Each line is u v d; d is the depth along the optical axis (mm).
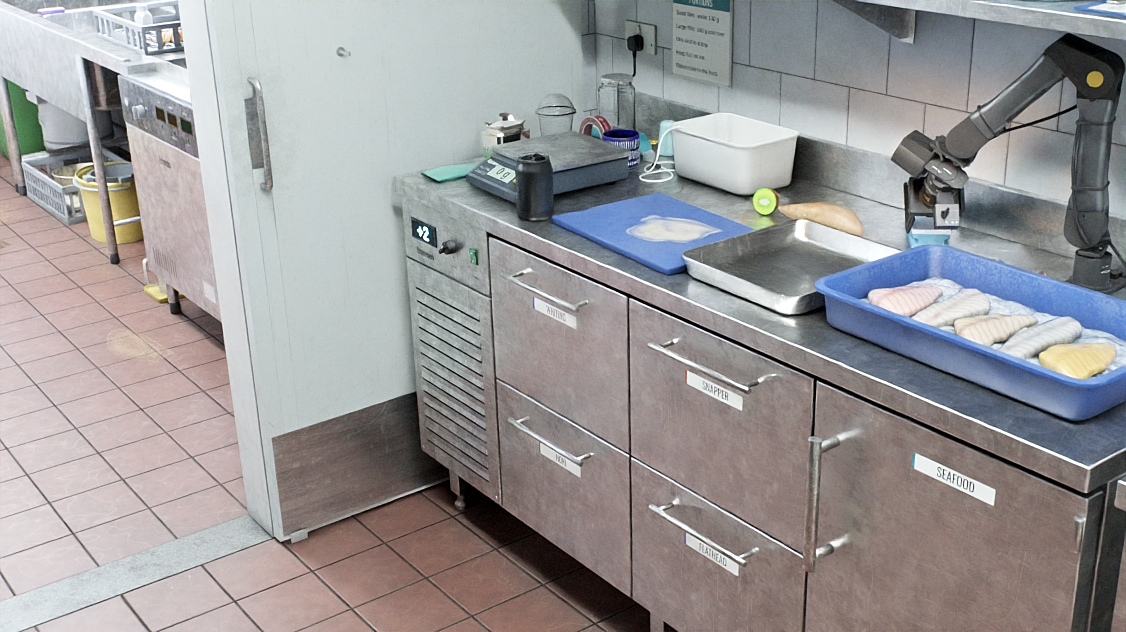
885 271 2301
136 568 3258
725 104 3188
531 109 3413
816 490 2146
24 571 3263
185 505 3539
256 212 3034
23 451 3851
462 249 2981
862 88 2833
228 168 2990
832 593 2258
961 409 1933
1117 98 2224
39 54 5412
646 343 2509
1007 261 2493
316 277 3177
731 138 3115
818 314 2280
